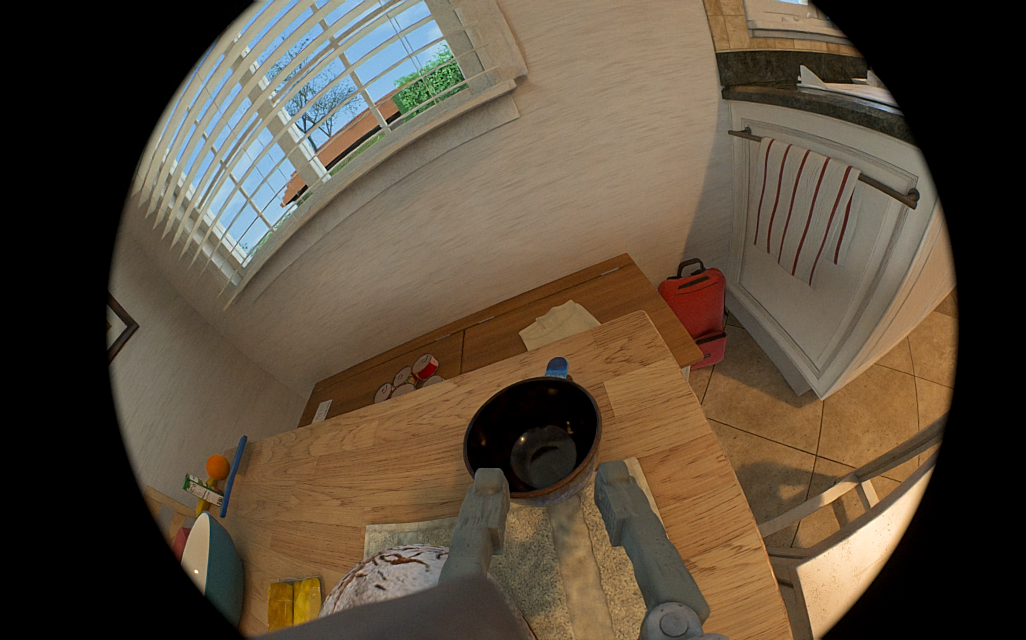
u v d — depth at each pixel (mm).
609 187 716
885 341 412
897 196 182
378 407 360
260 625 134
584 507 180
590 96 541
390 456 288
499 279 894
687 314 807
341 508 255
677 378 225
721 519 137
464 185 671
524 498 139
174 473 430
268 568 206
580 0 368
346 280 809
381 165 582
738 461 674
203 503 343
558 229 795
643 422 212
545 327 767
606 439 215
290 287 782
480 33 403
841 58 315
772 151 428
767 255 686
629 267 813
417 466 265
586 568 148
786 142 423
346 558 204
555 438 228
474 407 295
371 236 724
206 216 560
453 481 239
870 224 287
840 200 307
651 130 604
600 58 473
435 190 667
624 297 735
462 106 449
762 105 426
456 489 232
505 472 204
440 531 202
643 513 104
